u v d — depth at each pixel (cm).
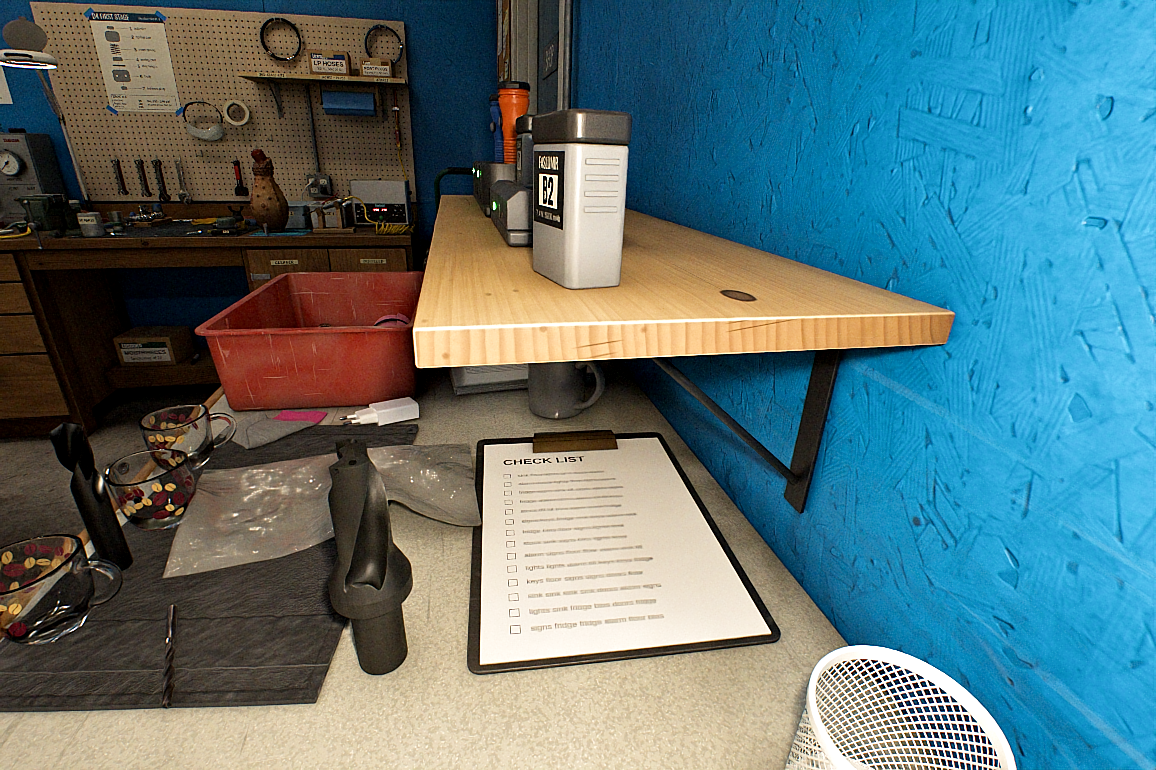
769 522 48.3
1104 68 21.1
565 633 37.9
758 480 49.7
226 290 280.8
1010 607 26.5
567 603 40.5
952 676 30.0
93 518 39.1
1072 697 23.6
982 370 27.4
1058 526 24.1
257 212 223.8
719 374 56.2
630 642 37.4
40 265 209.2
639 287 31.0
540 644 37.0
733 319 25.6
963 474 28.8
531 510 51.1
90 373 244.4
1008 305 25.9
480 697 33.6
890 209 32.8
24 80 228.3
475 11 256.6
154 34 230.7
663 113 66.8
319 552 44.7
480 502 52.2
